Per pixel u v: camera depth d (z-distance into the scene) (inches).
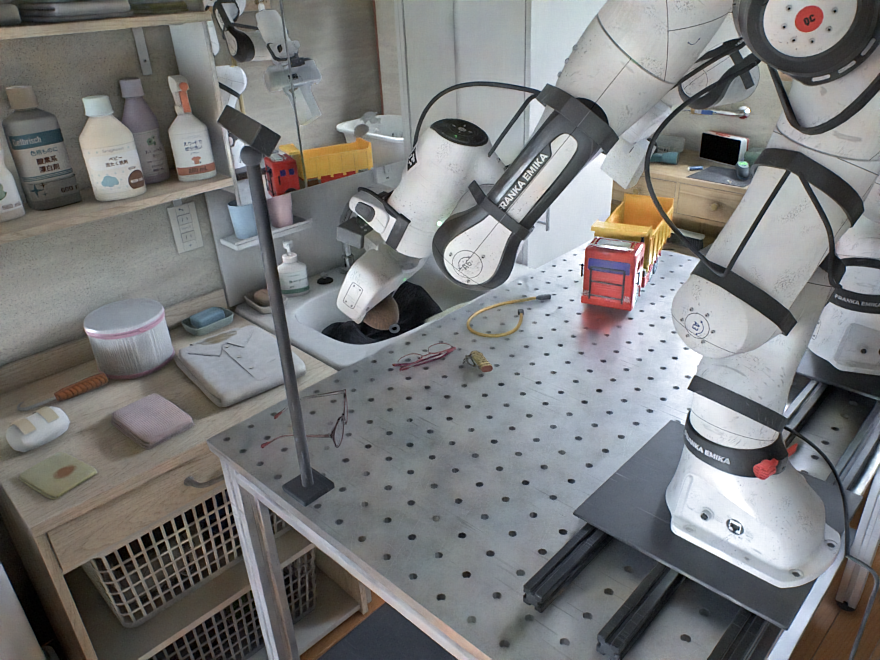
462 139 31.80
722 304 28.78
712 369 34.12
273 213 72.70
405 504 41.69
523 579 36.21
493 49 74.35
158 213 66.71
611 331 59.79
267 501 45.78
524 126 75.27
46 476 50.07
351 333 75.14
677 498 37.03
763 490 33.98
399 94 73.98
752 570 34.00
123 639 58.56
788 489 34.19
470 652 33.39
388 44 70.98
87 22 49.22
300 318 74.54
